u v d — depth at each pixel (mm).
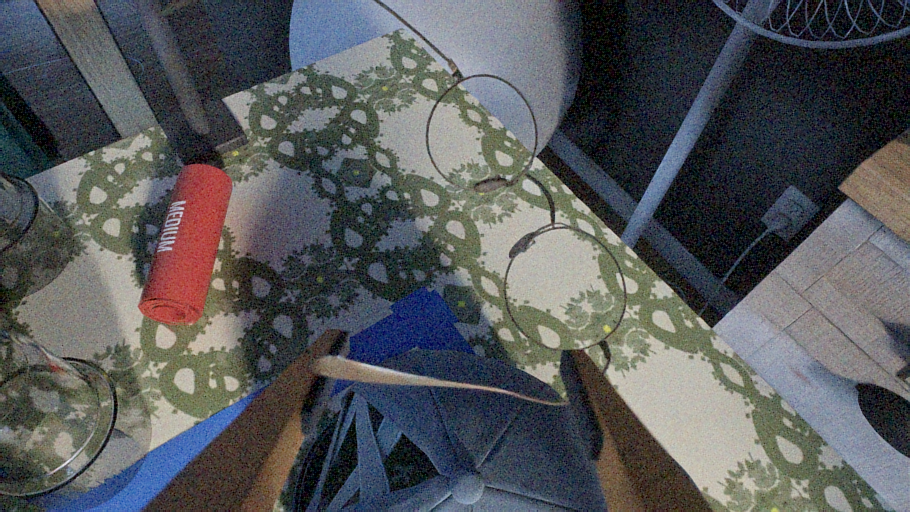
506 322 424
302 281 436
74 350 399
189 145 491
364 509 244
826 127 950
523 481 237
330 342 117
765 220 1139
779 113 1010
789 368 687
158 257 397
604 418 95
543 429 256
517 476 238
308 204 476
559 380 401
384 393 281
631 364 410
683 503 74
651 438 90
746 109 1062
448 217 475
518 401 263
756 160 1096
